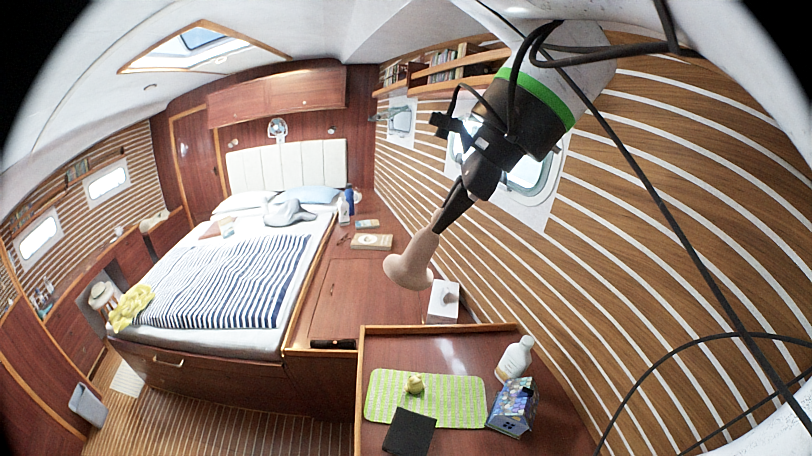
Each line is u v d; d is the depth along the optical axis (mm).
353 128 1960
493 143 224
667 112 205
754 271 124
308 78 1398
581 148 424
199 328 812
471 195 234
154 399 972
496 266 832
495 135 219
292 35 843
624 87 261
